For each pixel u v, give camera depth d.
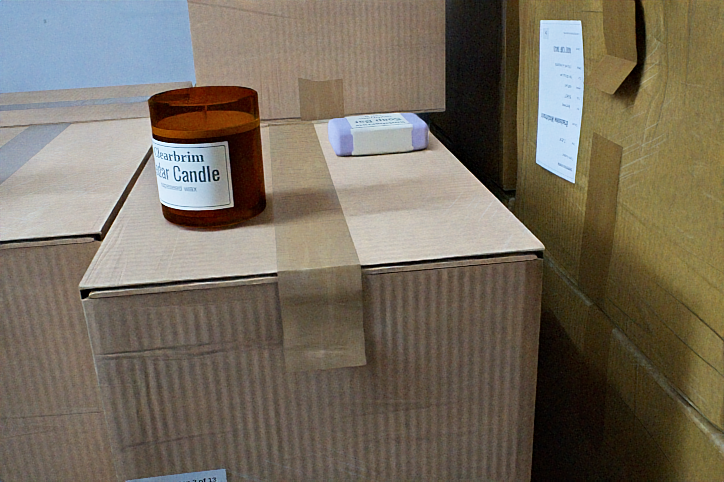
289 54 0.778
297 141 0.719
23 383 0.528
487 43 0.925
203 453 0.459
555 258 0.745
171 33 1.288
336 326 0.438
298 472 0.473
